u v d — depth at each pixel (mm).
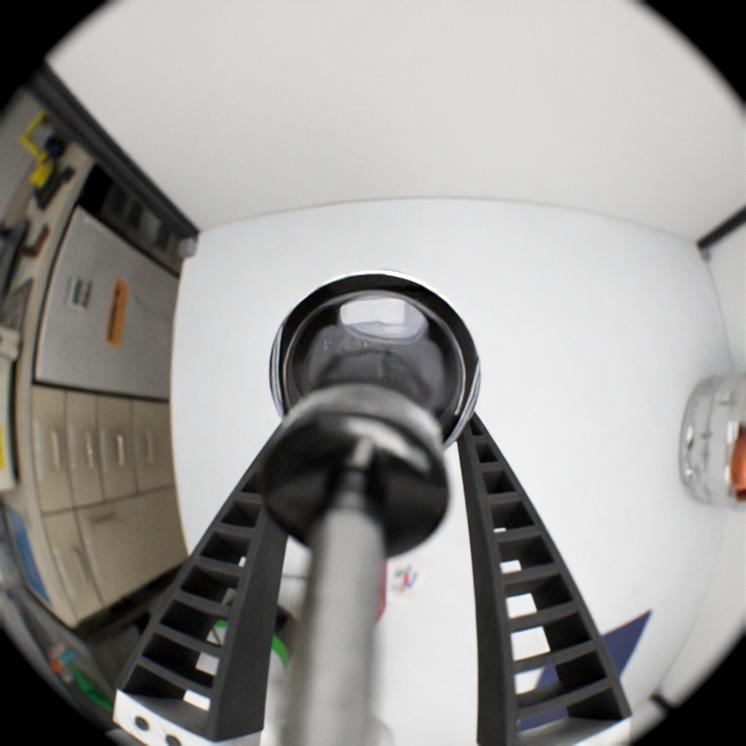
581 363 437
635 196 389
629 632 329
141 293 950
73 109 124
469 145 359
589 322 446
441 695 348
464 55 202
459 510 415
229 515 78
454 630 380
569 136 300
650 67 112
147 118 218
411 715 339
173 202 405
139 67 136
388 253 478
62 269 533
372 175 431
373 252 480
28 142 286
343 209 496
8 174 347
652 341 434
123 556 656
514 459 422
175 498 1054
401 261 475
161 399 1151
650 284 451
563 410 428
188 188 384
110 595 517
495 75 225
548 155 352
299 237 491
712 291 439
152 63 141
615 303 449
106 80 125
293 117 296
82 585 423
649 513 384
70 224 532
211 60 173
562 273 461
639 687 259
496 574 57
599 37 112
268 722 155
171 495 1032
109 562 580
